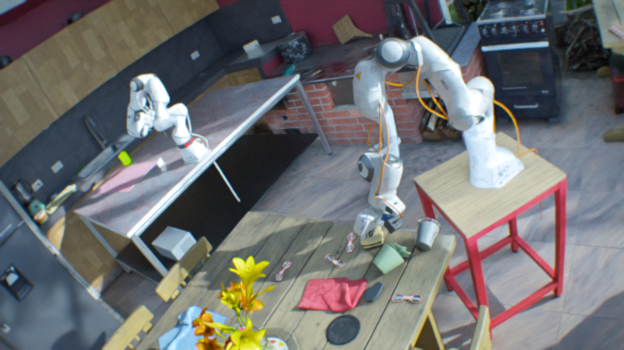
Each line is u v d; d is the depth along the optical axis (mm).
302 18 4129
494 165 1407
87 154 3795
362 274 1395
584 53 3080
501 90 2866
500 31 2562
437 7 3281
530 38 2464
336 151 3759
